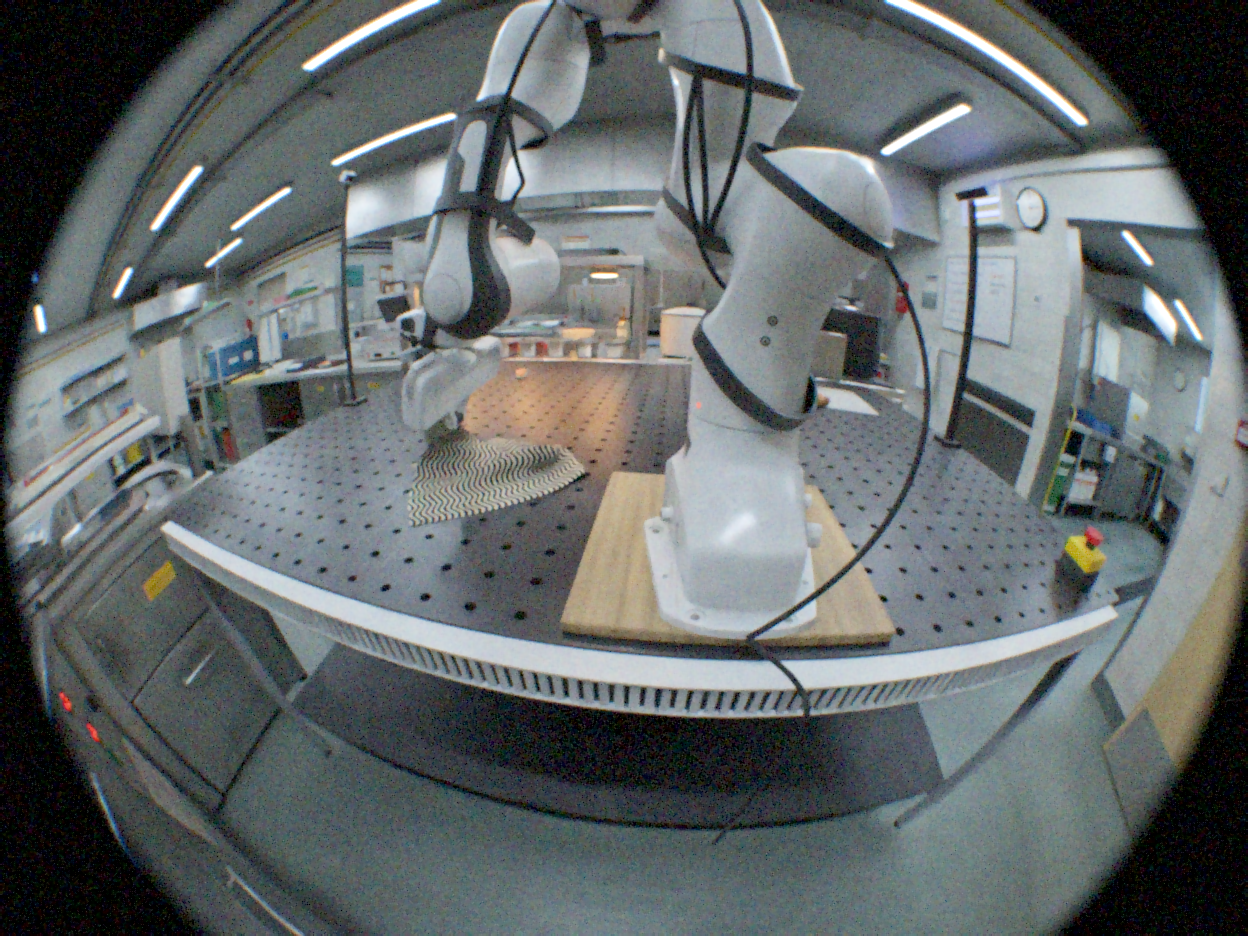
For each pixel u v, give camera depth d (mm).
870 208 198
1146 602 473
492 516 500
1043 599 310
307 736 719
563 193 2603
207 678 568
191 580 587
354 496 529
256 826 419
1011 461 1731
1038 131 573
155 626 412
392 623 323
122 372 1869
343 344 2371
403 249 3785
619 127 2299
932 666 274
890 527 488
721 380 329
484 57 1195
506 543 449
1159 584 406
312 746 792
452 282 322
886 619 316
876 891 460
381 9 457
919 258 2656
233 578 344
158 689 352
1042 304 1268
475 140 262
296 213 2877
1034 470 1505
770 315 288
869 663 291
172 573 516
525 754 762
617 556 412
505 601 363
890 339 3447
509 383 1181
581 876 628
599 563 401
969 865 386
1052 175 727
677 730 823
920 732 726
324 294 2150
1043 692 361
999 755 699
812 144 2138
